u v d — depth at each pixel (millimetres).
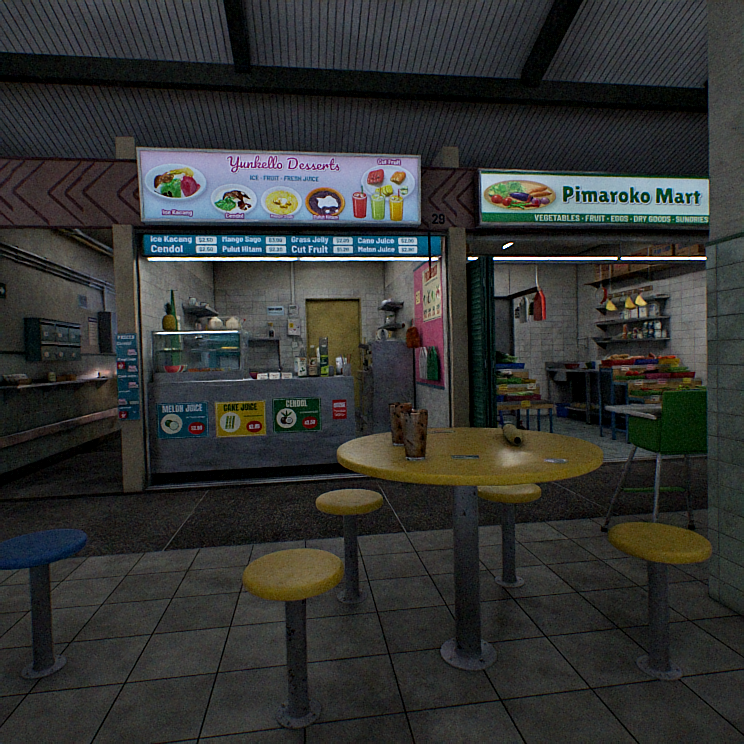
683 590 2205
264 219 4177
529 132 4808
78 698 1601
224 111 4306
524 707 1504
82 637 1960
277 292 7879
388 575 2440
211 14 3496
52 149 4585
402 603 2159
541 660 1732
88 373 6427
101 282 6935
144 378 4288
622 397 7357
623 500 3554
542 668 1688
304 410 4559
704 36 3930
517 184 4476
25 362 4992
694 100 4256
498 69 4090
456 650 1770
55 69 3562
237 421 4479
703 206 4735
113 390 7240
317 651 1822
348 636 1914
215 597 2262
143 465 4203
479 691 1581
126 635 1965
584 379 8084
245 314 7820
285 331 7911
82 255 6363
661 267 6366
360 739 1396
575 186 4552
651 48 4001
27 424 4992
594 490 3830
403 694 1577
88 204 4106
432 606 2126
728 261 1991
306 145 4760
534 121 4669
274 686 1633
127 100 4129
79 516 3534
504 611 2068
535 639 1860
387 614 2070
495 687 1598
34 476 4866
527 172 4482
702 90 4264
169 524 3304
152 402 4376
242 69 3709
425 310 5424
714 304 2065
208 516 3452
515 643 1838
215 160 4072
